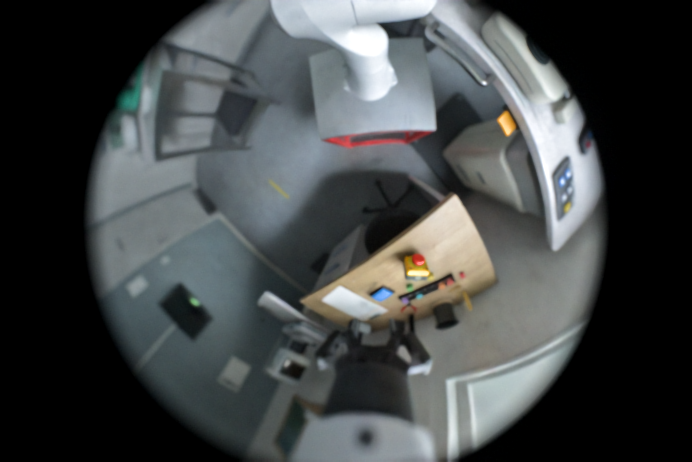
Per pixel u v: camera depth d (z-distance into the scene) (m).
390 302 0.558
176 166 1.099
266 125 0.983
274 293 1.658
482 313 0.361
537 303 0.181
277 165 1.155
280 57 0.637
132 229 0.558
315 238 1.453
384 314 0.616
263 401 0.623
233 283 1.350
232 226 1.787
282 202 1.339
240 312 1.194
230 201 1.558
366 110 0.378
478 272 0.378
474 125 0.548
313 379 0.721
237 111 0.726
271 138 1.037
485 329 0.305
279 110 0.898
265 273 1.757
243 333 1.057
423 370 0.087
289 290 1.840
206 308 0.939
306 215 1.341
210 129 0.968
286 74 0.724
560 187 0.104
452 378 0.249
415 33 0.375
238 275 1.460
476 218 0.713
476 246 0.339
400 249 0.414
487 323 0.314
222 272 1.324
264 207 1.435
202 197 1.614
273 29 0.463
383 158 0.937
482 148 0.386
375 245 0.644
